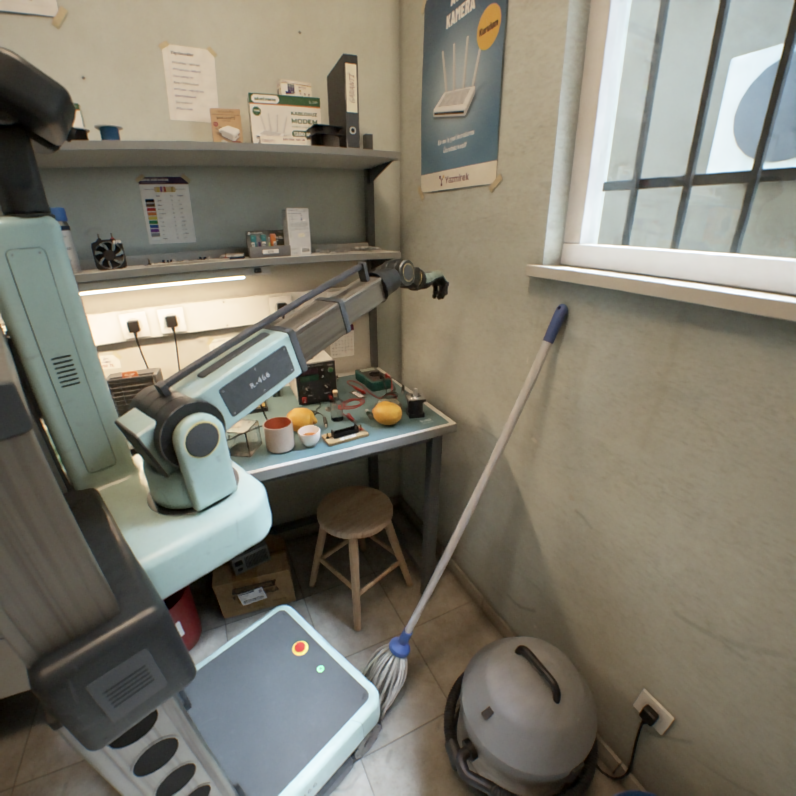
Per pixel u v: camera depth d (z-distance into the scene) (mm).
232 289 1322
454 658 1335
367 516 1415
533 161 877
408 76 1254
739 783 674
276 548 1585
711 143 1902
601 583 943
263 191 1272
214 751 856
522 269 993
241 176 1224
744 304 540
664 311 683
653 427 749
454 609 1528
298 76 1172
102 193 1072
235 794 662
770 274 562
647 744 875
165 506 601
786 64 543
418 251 1450
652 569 801
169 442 544
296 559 1782
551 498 1063
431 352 1518
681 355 670
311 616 1500
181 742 526
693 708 750
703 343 631
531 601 1227
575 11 704
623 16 697
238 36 1059
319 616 1501
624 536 858
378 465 1975
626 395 793
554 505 1057
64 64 915
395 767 1024
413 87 1242
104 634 393
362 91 1273
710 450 653
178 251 1230
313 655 1098
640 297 720
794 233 1680
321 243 1431
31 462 317
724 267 621
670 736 811
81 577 375
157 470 583
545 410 1024
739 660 652
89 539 526
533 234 932
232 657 1084
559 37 731
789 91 1370
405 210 1473
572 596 1048
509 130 918
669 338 685
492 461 980
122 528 564
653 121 2139
